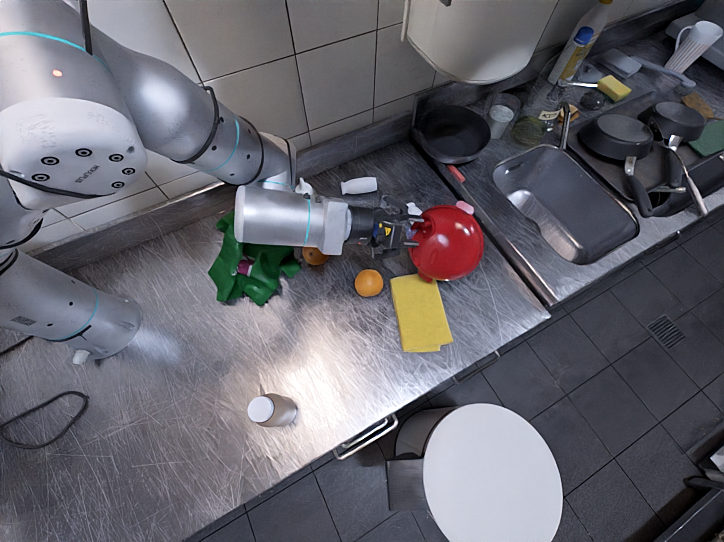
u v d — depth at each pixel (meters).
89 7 0.474
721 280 1.805
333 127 0.885
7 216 0.297
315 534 1.285
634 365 1.594
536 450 0.813
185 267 0.838
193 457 0.657
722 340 1.657
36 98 0.236
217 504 0.624
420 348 0.748
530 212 1.123
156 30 0.533
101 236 0.783
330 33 0.674
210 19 0.556
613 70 1.144
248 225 0.521
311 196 0.576
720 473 1.318
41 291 0.549
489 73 0.649
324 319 0.786
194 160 0.427
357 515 1.314
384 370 0.737
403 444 1.198
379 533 1.291
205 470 0.647
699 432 1.471
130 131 0.281
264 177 0.606
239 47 0.613
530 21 0.580
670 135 0.955
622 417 1.491
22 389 0.705
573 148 0.961
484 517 0.749
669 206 1.136
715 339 1.659
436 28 0.631
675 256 1.865
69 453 0.655
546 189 1.093
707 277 1.811
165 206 0.803
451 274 0.701
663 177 0.941
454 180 0.936
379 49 0.760
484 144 0.933
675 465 1.412
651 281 1.793
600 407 1.508
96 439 0.667
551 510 0.761
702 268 1.835
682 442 1.452
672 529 1.189
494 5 0.542
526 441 0.821
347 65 0.754
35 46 0.246
